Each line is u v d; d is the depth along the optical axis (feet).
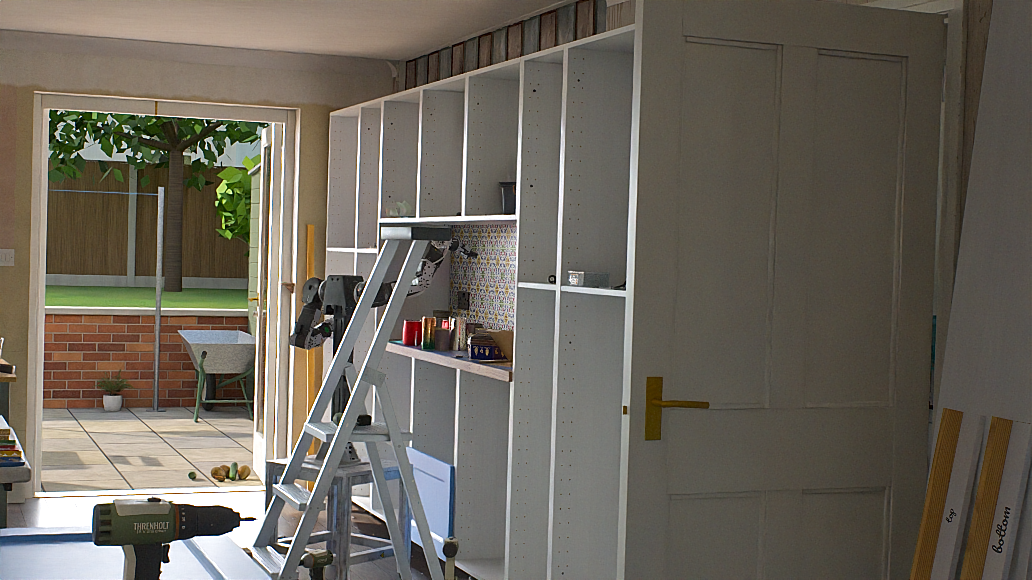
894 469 12.442
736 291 11.845
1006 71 11.564
